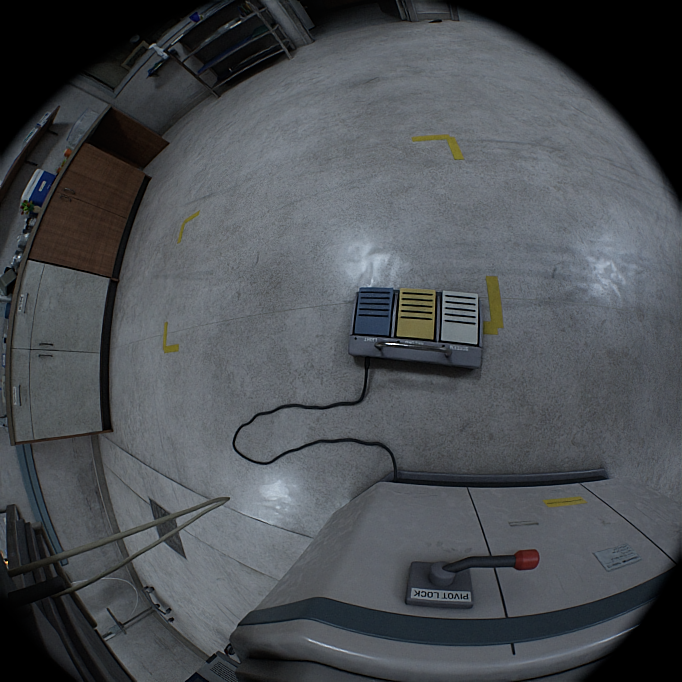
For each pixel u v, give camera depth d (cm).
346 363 67.9
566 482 39.5
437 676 8.7
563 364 43.9
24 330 71.9
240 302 83.5
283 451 76.4
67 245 90.2
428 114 52.0
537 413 47.2
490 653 8.6
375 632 14.4
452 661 9.3
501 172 45.7
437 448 58.1
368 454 65.5
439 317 53.6
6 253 56.8
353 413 67.2
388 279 62.8
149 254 119.4
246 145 87.9
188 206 103.7
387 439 63.5
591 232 35.1
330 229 69.3
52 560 8.9
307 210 72.6
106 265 127.0
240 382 83.2
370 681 10.2
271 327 77.8
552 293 44.2
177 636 140.7
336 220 68.4
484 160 47.3
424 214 57.6
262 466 80.1
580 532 19.1
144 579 159.2
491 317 52.1
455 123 48.6
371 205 63.7
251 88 94.4
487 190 48.8
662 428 24.4
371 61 57.0
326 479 70.6
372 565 25.2
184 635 144.1
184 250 101.0
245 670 14.0
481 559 18.2
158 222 118.7
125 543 166.4
